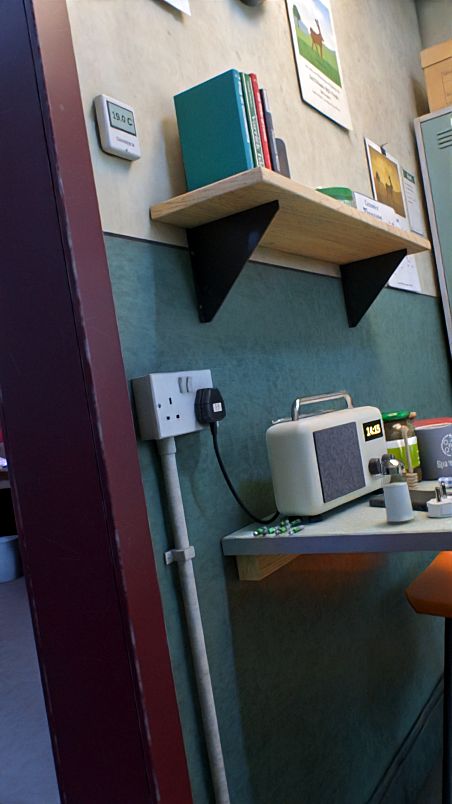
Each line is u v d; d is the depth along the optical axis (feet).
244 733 3.339
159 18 3.568
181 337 3.343
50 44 2.759
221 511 3.433
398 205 6.838
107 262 2.876
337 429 3.517
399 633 5.308
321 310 4.868
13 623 11.485
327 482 3.382
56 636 2.925
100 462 2.709
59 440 2.819
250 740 3.375
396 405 6.002
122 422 2.817
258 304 4.070
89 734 2.868
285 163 3.672
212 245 3.460
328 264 5.100
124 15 3.304
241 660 3.403
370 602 4.902
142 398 2.947
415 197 7.497
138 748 2.728
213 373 3.544
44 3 2.761
